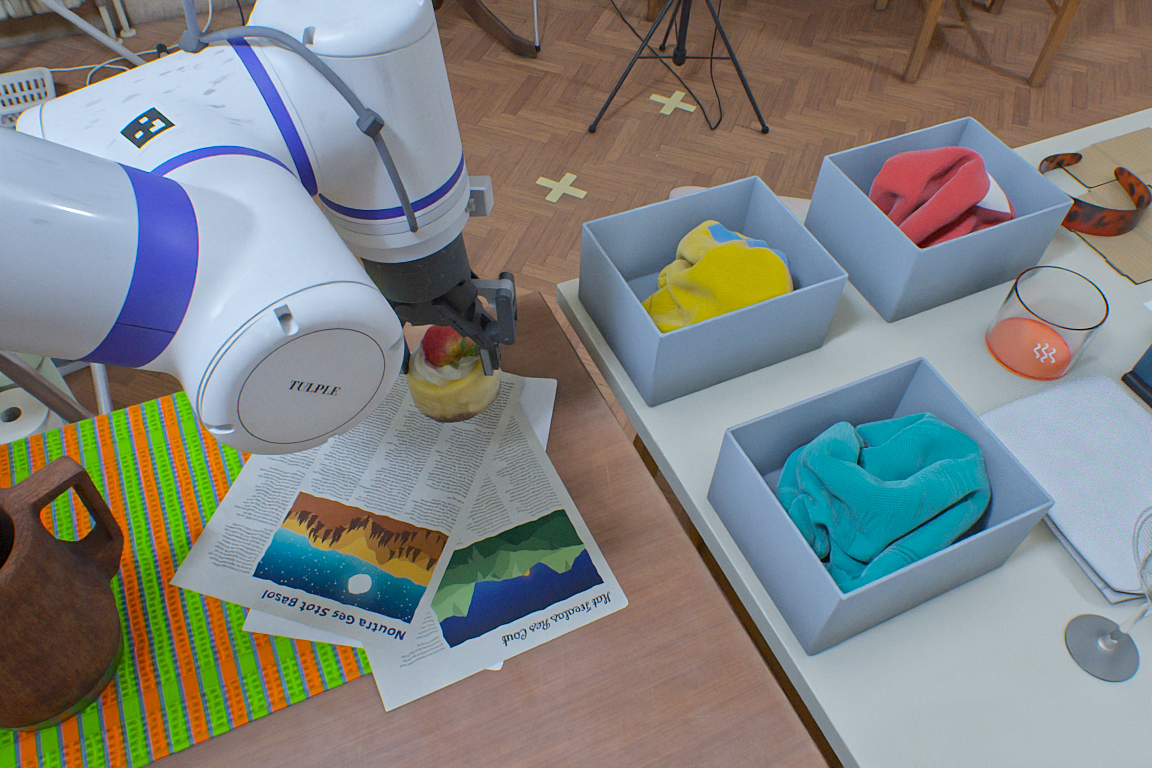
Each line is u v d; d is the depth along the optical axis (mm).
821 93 2584
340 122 506
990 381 926
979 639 747
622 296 857
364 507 797
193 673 699
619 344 903
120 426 842
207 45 493
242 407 398
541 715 692
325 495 802
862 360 937
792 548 696
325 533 778
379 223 577
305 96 493
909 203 961
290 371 400
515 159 2333
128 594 737
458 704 695
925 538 731
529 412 875
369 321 407
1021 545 805
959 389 917
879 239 940
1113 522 808
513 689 704
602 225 907
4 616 564
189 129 453
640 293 979
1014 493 747
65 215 336
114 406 1784
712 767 674
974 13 2911
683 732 689
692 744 684
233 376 383
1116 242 1068
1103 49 2804
